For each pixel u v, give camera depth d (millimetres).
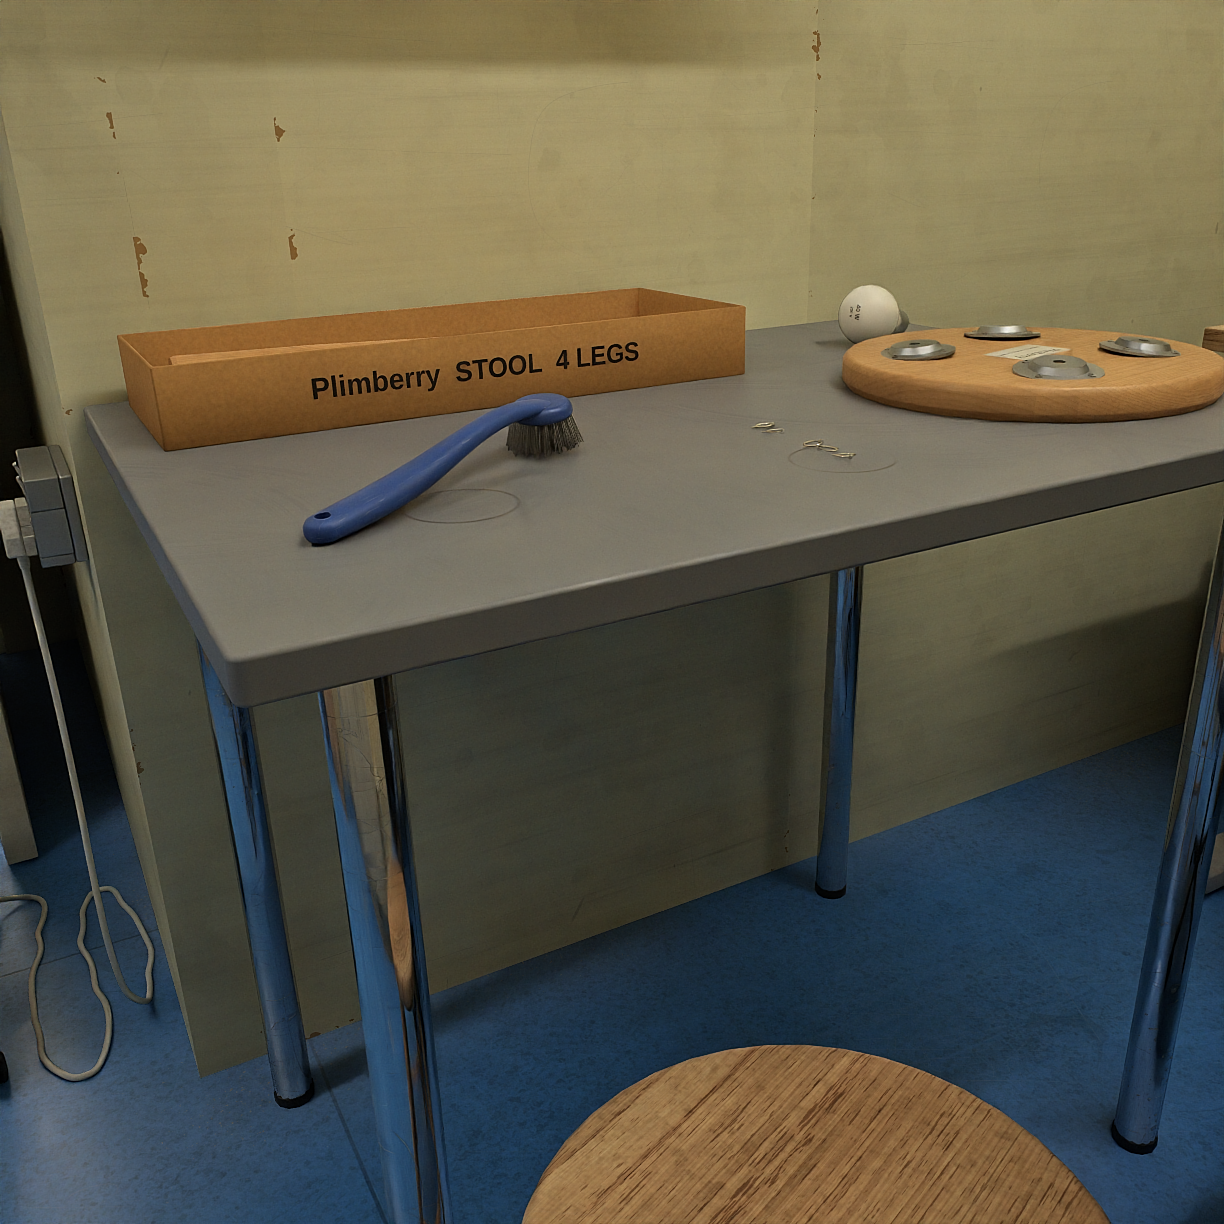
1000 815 1705
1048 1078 1228
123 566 1052
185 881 1180
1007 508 674
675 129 1174
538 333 931
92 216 952
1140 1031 1090
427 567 579
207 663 1027
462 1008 1353
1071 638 1741
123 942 1485
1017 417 834
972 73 1326
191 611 558
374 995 638
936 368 899
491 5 1050
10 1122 1211
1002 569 1619
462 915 1361
